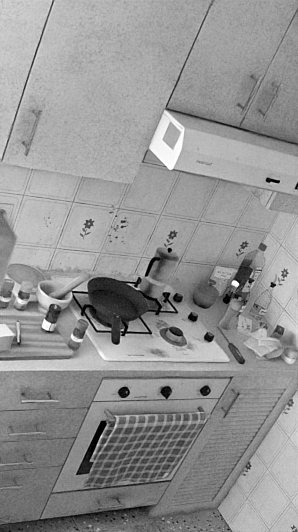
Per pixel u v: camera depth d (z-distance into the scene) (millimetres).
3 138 2018
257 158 2313
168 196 2866
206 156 2203
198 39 2049
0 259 335
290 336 3230
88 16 1855
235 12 2030
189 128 2138
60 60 1917
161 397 2822
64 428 2689
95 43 1923
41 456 2749
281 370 3052
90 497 3108
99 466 2848
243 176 2329
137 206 2834
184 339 2885
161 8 1926
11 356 2361
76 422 2695
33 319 2557
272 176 2384
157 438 2876
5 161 2076
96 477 2896
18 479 2788
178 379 2787
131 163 2280
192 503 3559
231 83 2215
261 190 2715
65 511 3100
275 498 3391
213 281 3111
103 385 2614
